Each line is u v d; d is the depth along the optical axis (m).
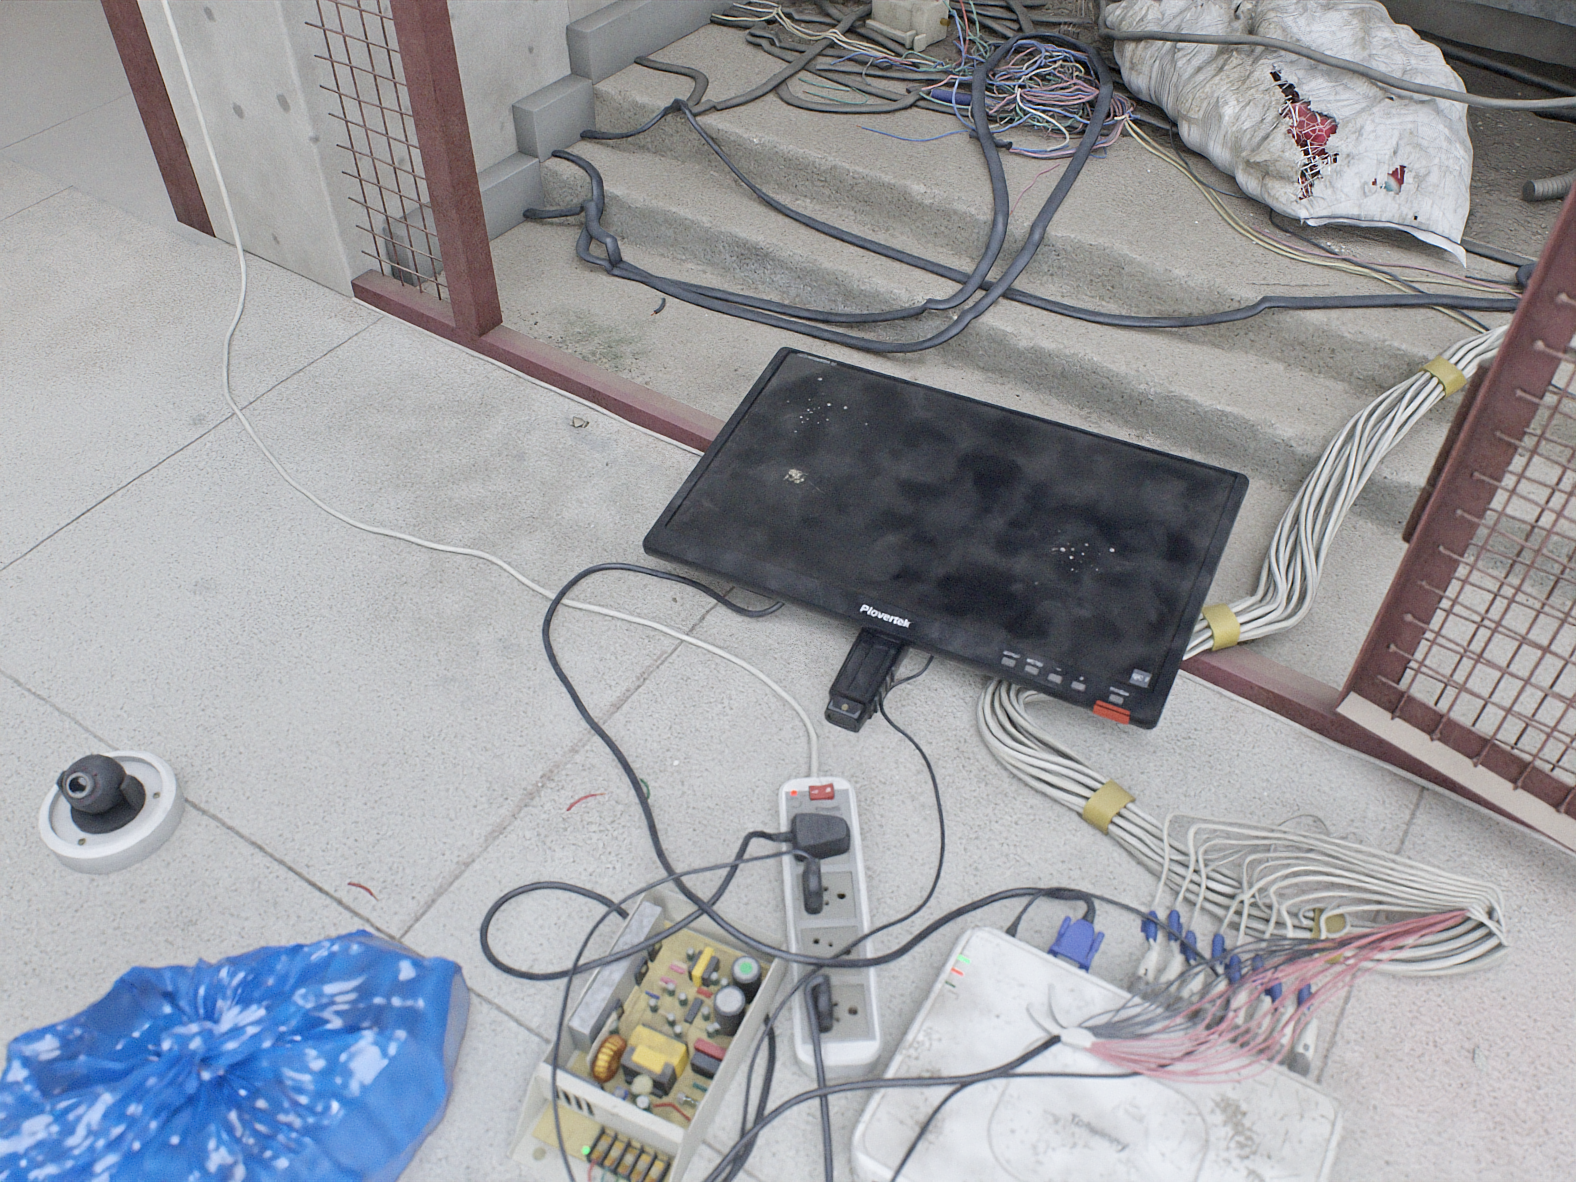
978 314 1.489
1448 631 1.238
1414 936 0.930
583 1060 0.925
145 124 1.679
